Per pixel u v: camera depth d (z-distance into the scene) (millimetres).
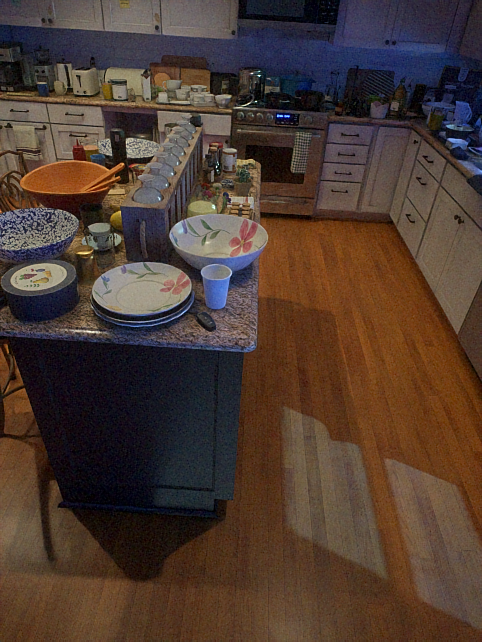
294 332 2732
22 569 1555
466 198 2590
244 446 2025
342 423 2165
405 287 3232
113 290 1309
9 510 1725
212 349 1207
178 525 1711
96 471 1634
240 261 1354
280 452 2009
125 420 1455
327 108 3757
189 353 1258
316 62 3876
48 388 1373
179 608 1482
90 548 1625
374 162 3758
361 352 2609
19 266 1282
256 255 1388
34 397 1397
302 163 3665
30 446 1966
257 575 1579
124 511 1742
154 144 2401
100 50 3896
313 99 3518
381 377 2444
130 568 1576
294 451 2017
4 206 2115
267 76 3698
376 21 3427
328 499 1833
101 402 1408
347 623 1472
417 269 3461
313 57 3855
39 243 1531
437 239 2966
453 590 1572
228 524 1725
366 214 4136
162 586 1534
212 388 1348
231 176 2263
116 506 1742
